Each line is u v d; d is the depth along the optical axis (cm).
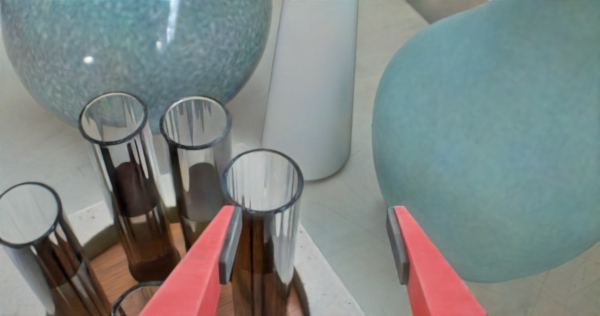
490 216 27.3
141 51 32.5
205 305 12.0
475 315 10.8
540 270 30.7
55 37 32.0
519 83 26.1
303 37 31.9
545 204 26.5
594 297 35.6
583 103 25.6
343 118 37.2
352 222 38.7
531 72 25.7
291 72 34.0
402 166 29.9
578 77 25.2
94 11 31.6
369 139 43.4
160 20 32.4
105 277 27.3
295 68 33.7
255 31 37.3
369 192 40.3
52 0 32.0
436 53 30.0
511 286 36.0
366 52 49.7
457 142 27.6
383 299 35.2
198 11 33.4
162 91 34.4
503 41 26.5
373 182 40.9
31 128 42.2
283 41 33.2
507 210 26.9
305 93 34.7
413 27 52.5
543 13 24.4
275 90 36.2
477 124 27.1
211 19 33.9
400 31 51.9
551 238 27.2
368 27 52.0
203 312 11.8
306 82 34.1
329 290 26.0
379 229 38.4
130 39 32.1
